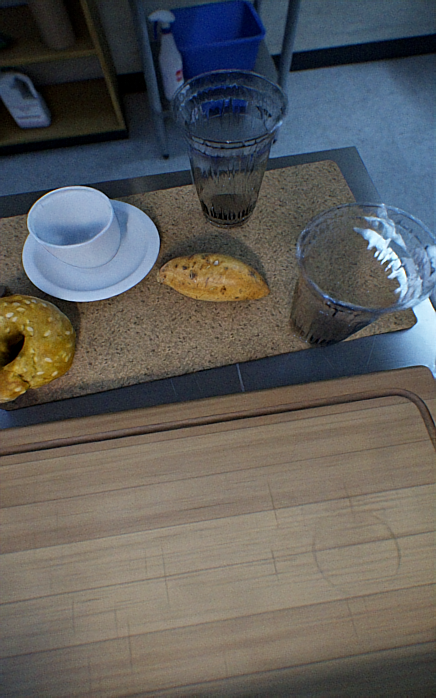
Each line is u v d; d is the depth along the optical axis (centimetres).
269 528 26.1
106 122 161.8
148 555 25.6
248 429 28.7
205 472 27.6
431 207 153.4
